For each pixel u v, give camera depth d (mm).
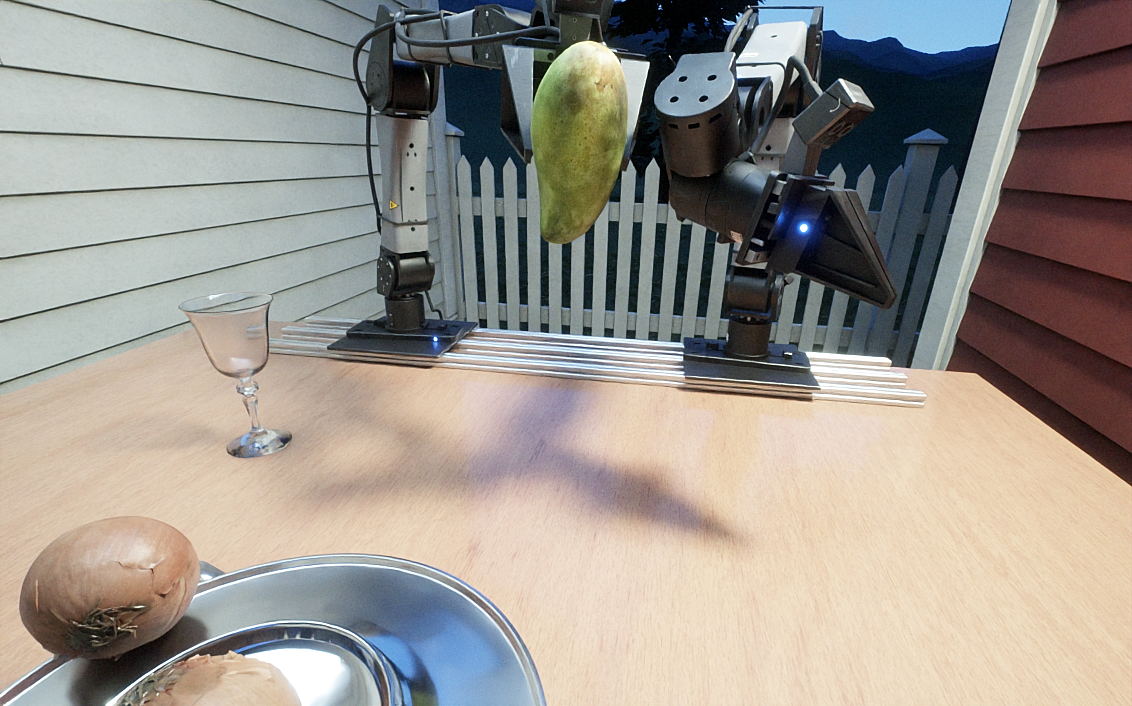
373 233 2094
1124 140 788
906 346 2546
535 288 2775
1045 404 901
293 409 726
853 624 410
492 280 2802
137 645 293
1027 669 376
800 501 555
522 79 438
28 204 982
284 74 1563
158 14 1181
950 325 1212
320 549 474
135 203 1172
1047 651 391
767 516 531
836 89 388
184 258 1297
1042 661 383
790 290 2548
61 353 1052
